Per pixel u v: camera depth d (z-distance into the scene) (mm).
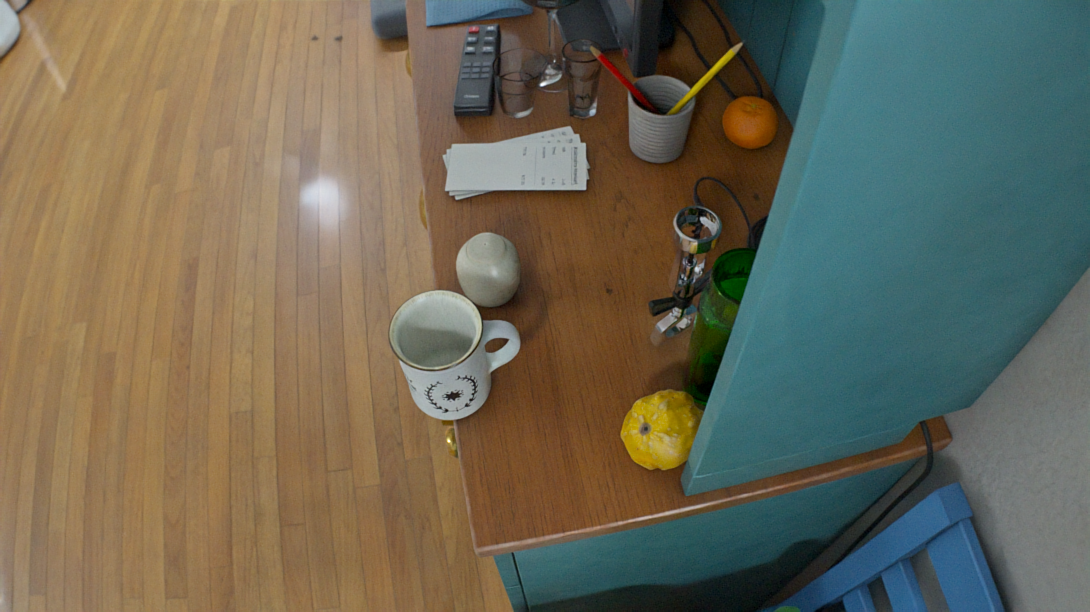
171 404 1618
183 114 2175
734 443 542
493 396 677
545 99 891
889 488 786
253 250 1862
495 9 974
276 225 1906
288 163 2031
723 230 780
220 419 1600
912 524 640
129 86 2283
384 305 1767
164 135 2124
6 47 2472
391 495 1514
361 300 1775
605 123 867
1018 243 385
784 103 878
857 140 287
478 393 648
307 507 1495
